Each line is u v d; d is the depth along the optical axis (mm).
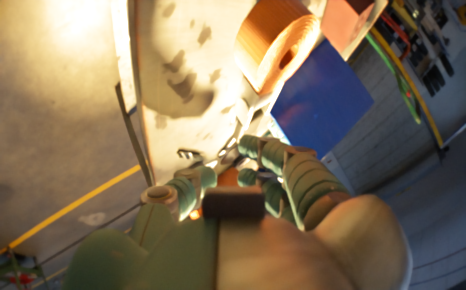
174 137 226
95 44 644
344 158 7520
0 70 273
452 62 2595
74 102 749
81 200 1383
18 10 236
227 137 364
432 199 4249
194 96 190
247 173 219
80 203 1400
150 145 200
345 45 219
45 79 524
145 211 117
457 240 2328
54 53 495
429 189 4346
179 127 216
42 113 602
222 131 321
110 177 1516
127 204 2255
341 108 283
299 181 98
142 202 132
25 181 687
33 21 325
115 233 53
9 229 664
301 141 304
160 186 150
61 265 2028
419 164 4286
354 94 275
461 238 2168
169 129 204
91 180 1318
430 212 4352
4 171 486
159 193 139
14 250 805
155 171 260
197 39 133
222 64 179
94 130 1001
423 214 4671
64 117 746
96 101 871
